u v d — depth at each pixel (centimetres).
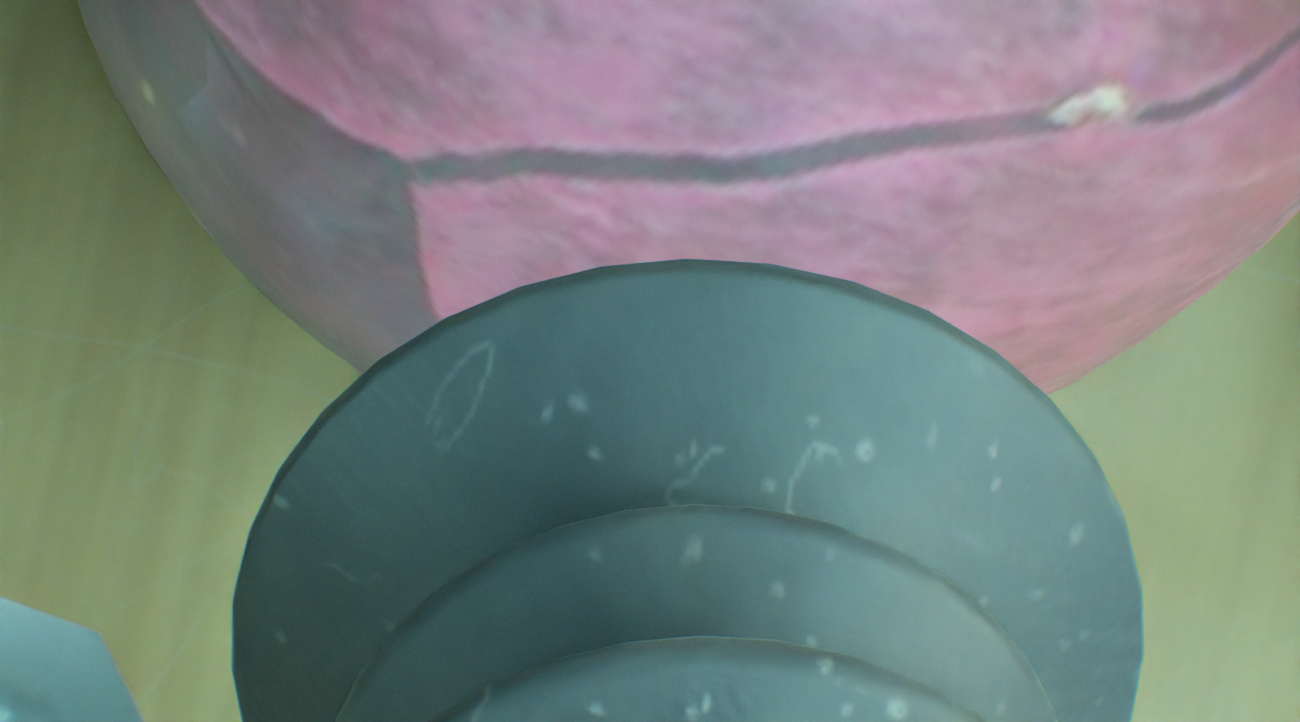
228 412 19.7
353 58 14.0
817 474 8.9
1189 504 20.5
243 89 14.6
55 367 19.6
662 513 8.5
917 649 8.5
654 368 8.9
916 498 8.9
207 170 15.2
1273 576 20.6
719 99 13.7
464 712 8.0
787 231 14.1
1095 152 14.1
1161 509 20.5
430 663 8.6
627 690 7.9
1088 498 9.3
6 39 19.5
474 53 13.8
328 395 19.8
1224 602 20.6
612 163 14.0
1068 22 13.7
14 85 19.5
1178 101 14.1
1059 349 15.3
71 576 19.6
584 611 8.5
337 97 14.2
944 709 8.0
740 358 8.9
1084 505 9.2
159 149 15.8
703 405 8.9
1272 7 14.1
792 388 8.9
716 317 8.9
